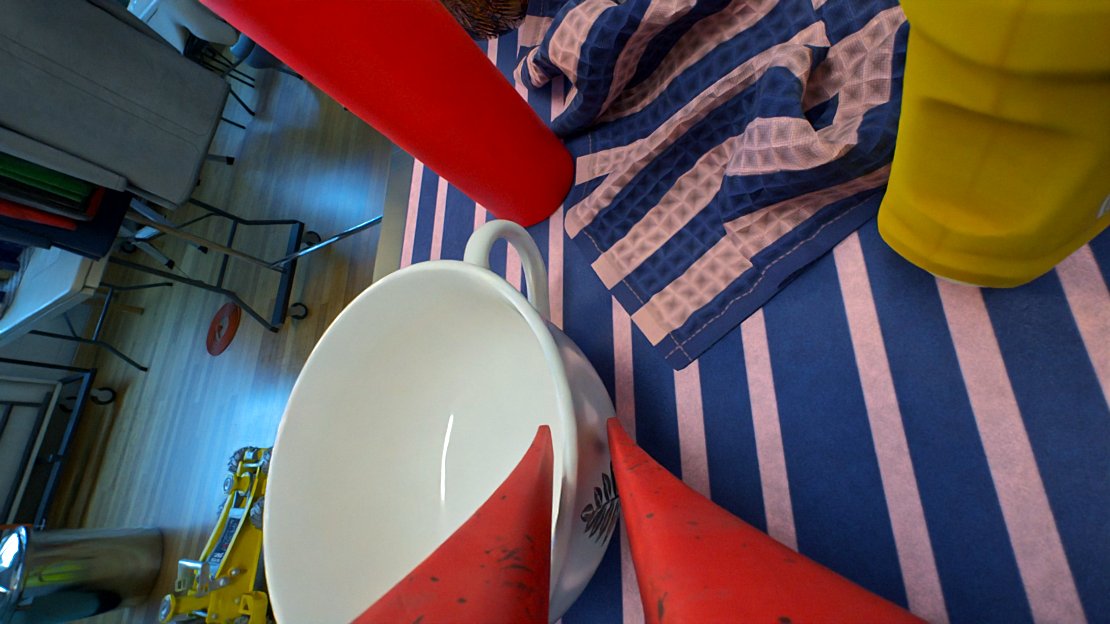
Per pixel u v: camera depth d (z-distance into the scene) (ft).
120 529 6.901
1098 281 0.431
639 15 0.587
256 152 9.821
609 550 0.594
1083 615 0.379
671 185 0.660
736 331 0.590
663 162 0.636
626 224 0.703
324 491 0.620
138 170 3.511
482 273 0.488
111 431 9.526
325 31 0.468
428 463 0.731
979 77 0.209
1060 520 0.400
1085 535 0.390
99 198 4.267
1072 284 0.439
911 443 0.467
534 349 0.676
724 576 0.200
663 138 0.601
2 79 3.054
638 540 0.254
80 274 4.922
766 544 0.220
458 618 0.194
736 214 0.572
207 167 11.241
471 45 0.596
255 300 7.843
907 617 0.169
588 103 0.721
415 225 1.021
